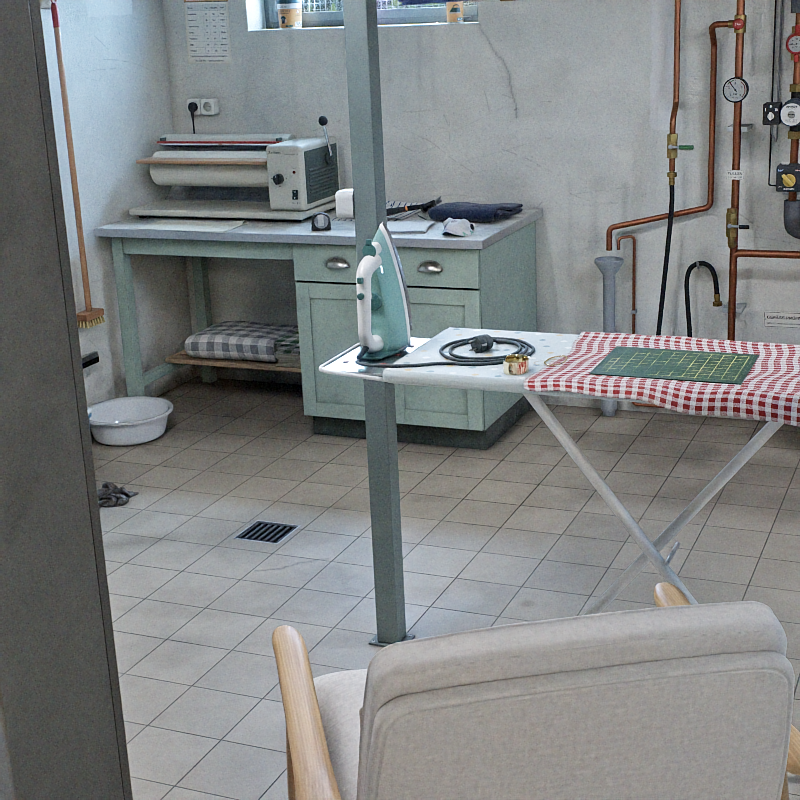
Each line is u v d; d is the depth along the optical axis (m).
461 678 1.752
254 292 5.895
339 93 5.471
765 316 5.058
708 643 1.796
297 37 5.472
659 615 1.810
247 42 5.565
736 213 4.828
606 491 2.863
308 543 4.220
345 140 5.521
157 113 5.697
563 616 3.657
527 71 5.146
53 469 0.867
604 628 1.786
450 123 5.325
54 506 0.871
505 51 5.156
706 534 4.151
